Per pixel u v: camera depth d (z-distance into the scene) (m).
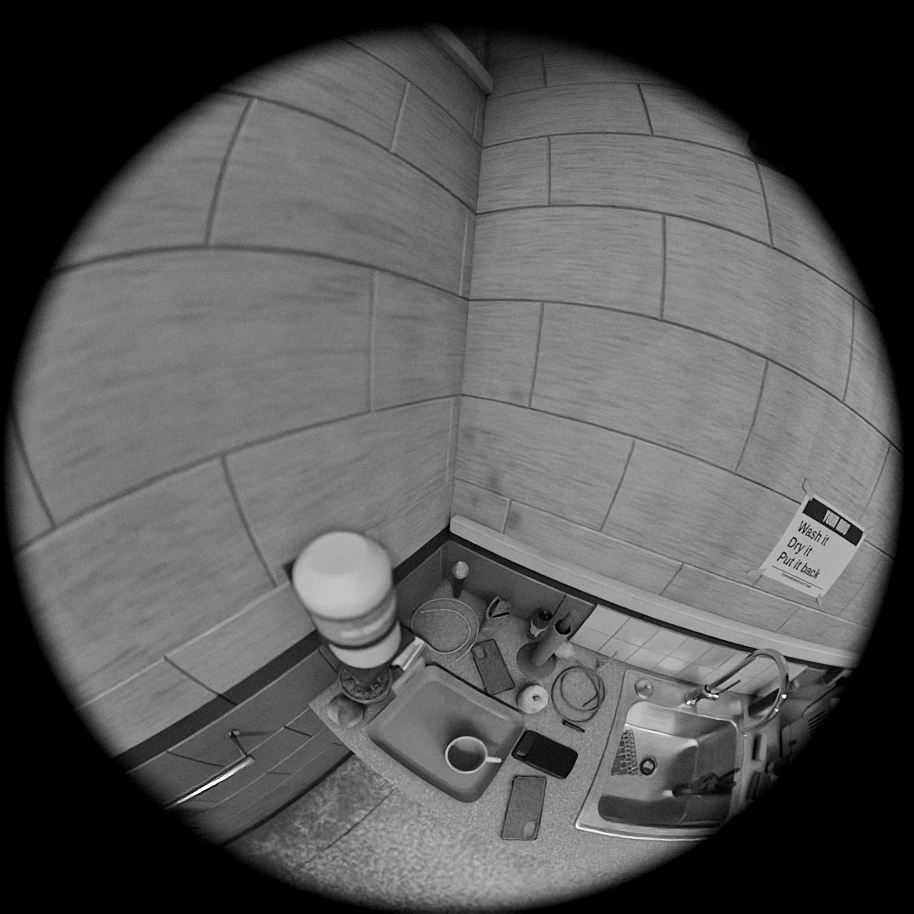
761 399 0.215
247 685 0.250
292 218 0.155
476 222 0.385
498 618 0.605
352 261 0.243
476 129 0.233
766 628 0.238
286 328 0.217
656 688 0.410
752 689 0.232
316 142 0.105
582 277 0.335
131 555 0.115
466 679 0.518
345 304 0.264
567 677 0.507
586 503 0.482
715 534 0.324
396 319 0.342
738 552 0.294
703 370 0.273
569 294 0.362
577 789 0.219
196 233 0.088
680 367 0.297
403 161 0.202
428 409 0.484
